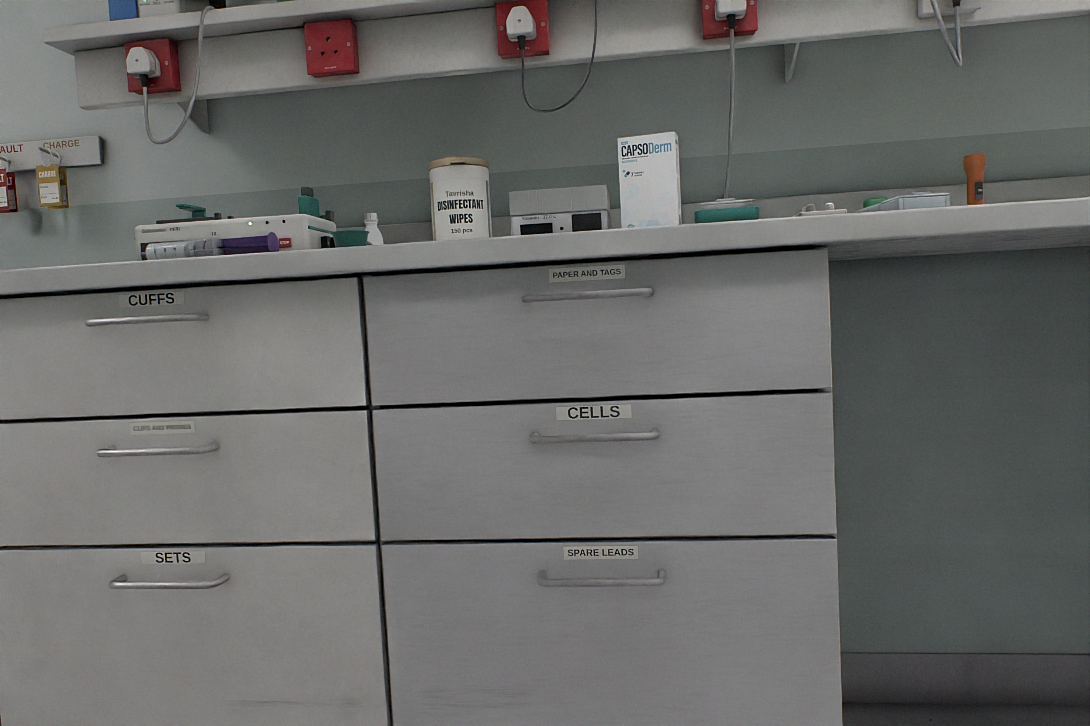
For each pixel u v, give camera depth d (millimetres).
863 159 1456
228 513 1109
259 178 1612
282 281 1164
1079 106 1402
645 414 1022
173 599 1129
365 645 1095
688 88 1489
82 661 1156
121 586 1096
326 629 1101
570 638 1056
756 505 1012
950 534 1481
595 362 1026
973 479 1469
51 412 1135
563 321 1028
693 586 1029
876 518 1497
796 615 1014
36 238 1687
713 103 1485
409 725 1095
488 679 1075
